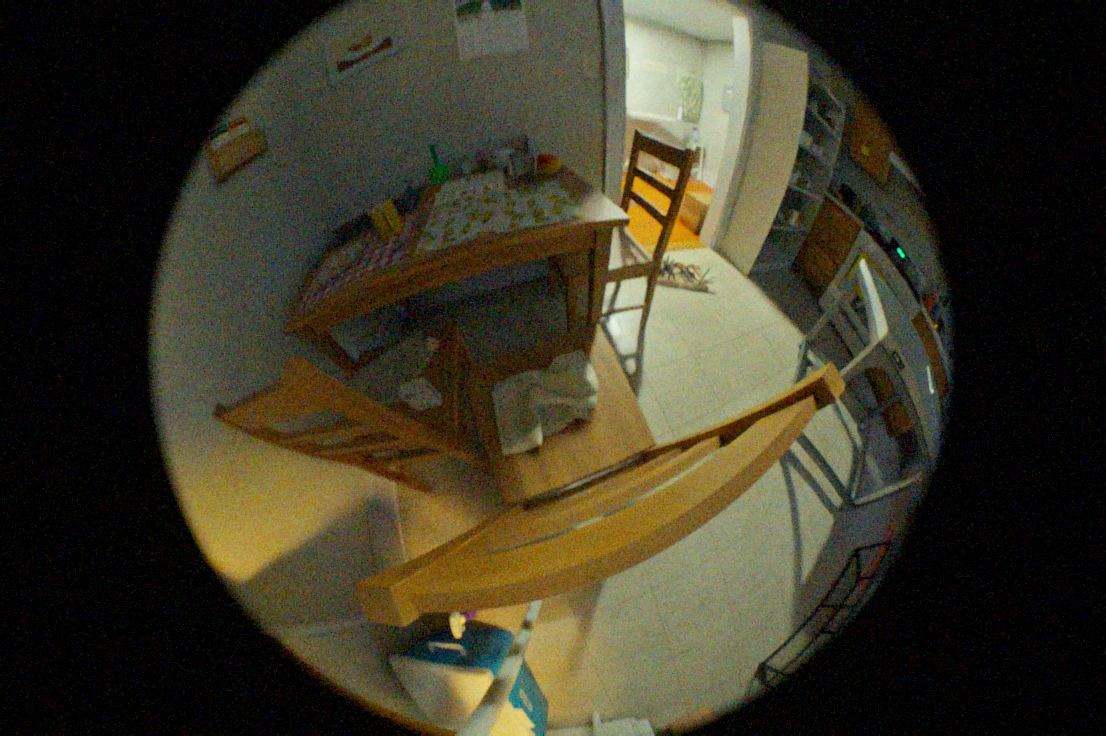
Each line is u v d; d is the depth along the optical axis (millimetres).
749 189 1115
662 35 1029
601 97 725
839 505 489
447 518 799
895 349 200
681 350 1166
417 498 842
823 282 1184
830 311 775
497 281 1474
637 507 148
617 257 898
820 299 1211
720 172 1215
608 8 283
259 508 199
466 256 488
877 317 298
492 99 660
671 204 697
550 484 487
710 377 1066
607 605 570
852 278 562
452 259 483
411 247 515
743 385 1018
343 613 229
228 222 175
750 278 1465
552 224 503
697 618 450
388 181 802
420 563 112
